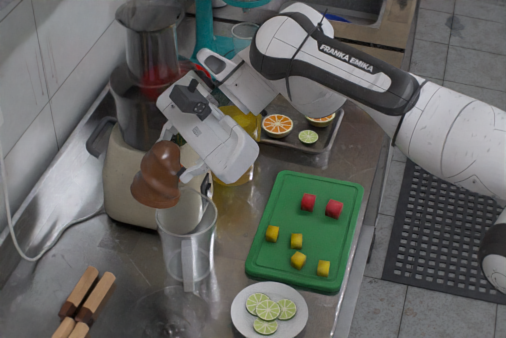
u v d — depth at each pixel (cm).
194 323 139.9
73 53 162.2
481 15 380.0
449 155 92.9
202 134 117.2
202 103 112.8
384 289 249.0
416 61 347.2
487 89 332.4
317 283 145.7
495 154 89.3
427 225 270.0
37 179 157.4
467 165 91.6
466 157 91.4
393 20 219.4
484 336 234.9
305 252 151.5
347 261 151.2
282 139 178.3
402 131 95.8
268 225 156.9
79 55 165.3
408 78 94.9
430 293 247.8
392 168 292.8
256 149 115.6
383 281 251.5
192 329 138.8
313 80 100.7
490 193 92.3
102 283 143.4
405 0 228.3
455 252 261.2
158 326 139.2
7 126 141.3
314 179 167.3
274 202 162.0
